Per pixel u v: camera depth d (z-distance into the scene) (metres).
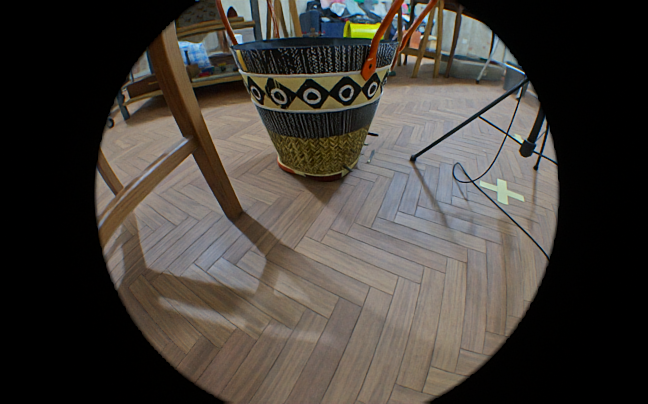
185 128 0.301
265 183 0.554
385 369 0.247
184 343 0.264
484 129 0.831
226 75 1.185
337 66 0.320
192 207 0.486
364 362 0.255
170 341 0.263
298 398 0.222
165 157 0.260
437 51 1.482
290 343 0.275
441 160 0.634
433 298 0.319
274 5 1.022
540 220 0.432
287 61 0.306
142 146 0.760
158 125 0.927
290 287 0.340
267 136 0.772
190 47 1.611
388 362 0.254
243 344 0.272
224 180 0.393
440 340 0.270
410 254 0.384
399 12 1.683
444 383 0.223
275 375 0.243
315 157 0.480
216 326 0.289
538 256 0.358
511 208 0.468
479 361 0.236
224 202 0.424
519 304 0.291
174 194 0.525
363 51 0.317
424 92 1.249
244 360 0.255
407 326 0.289
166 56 0.222
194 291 0.329
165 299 0.315
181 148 0.286
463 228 0.427
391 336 0.280
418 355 0.257
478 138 0.761
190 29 0.934
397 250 0.392
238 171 0.599
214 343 0.270
